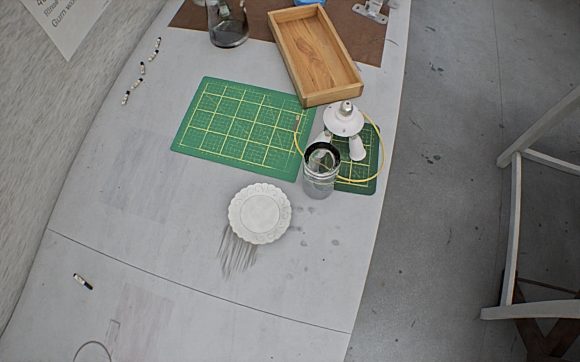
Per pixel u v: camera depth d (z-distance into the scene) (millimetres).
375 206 790
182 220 779
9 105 575
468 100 1963
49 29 614
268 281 734
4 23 519
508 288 1367
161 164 827
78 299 709
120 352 670
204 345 684
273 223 760
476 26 2207
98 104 880
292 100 884
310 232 771
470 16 2244
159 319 701
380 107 882
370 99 890
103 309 704
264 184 782
